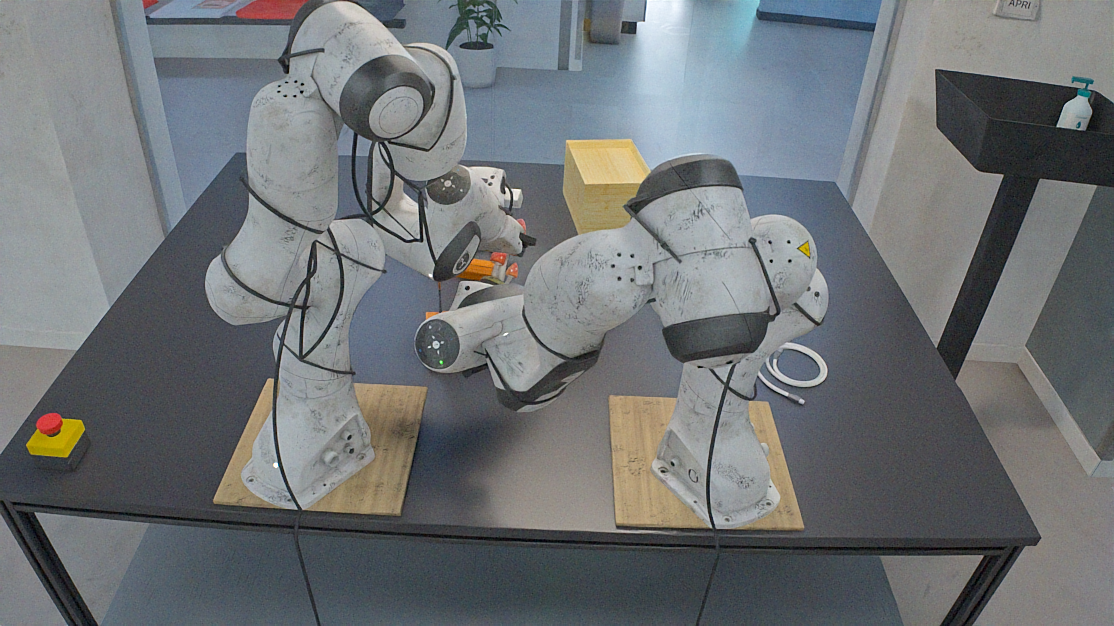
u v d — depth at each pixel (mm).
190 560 1680
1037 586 1991
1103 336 2322
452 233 1198
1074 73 2162
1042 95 1981
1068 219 2455
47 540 1294
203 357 1458
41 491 1167
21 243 2351
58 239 2339
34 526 1259
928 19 2105
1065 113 1928
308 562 1701
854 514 1225
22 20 1924
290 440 1168
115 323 1528
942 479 1294
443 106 963
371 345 1515
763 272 776
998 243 2046
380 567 1704
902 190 2425
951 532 1200
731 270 744
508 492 1233
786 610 1661
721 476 1175
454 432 1335
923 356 1575
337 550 1733
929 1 2097
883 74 2392
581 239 804
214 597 1609
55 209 2275
